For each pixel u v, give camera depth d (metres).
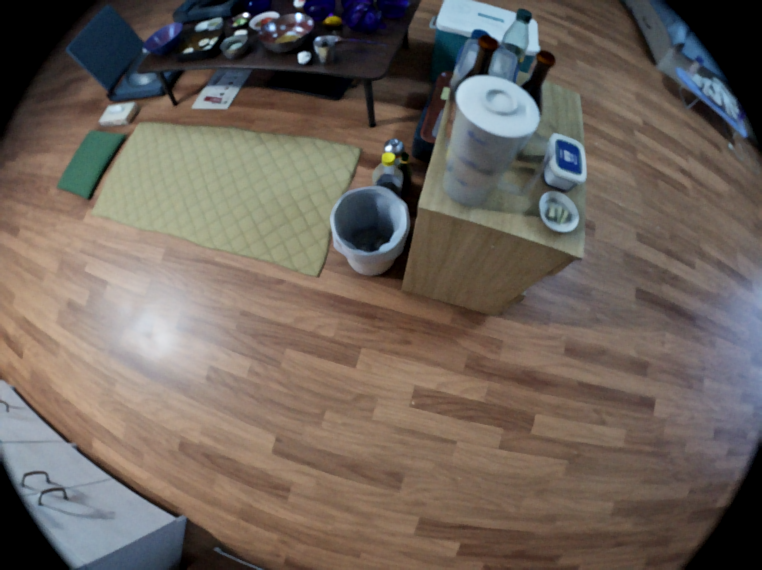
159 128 1.383
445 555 0.973
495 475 1.043
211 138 1.351
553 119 0.688
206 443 1.064
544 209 0.623
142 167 1.328
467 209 0.627
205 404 1.097
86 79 1.570
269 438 1.074
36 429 0.869
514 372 1.126
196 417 1.085
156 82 1.394
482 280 0.880
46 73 1.700
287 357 1.139
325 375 1.126
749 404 1.044
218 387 1.112
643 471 1.016
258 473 1.044
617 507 0.986
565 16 1.660
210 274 1.206
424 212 0.649
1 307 1.170
